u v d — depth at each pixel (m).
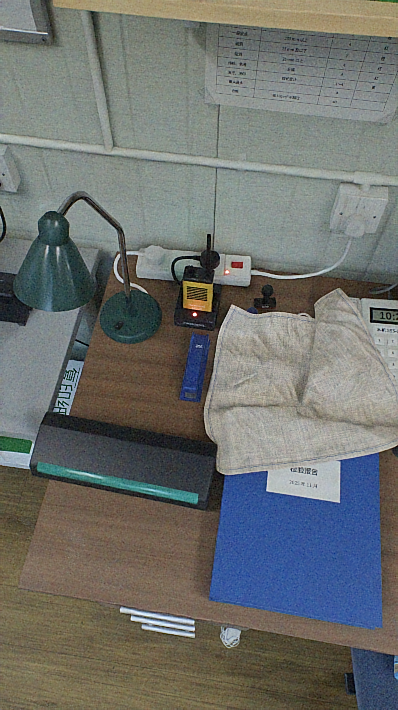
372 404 1.018
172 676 1.466
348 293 1.162
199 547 0.906
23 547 1.626
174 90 0.880
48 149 1.025
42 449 0.909
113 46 0.834
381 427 0.965
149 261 1.143
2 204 1.175
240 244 1.167
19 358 1.082
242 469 0.925
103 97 0.896
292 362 1.065
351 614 0.819
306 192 1.018
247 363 1.057
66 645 1.502
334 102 0.855
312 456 0.935
